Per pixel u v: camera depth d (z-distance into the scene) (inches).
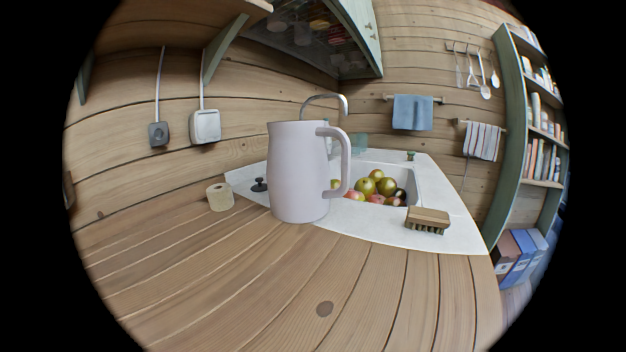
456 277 3.92
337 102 40.33
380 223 9.57
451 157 28.82
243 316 3.52
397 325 2.92
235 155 16.97
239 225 9.56
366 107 37.63
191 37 7.50
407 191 21.71
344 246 7.83
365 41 16.88
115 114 4.41
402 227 8.79
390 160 26.01
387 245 7.46
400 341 2.18
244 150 18.04
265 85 19.23
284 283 5.48
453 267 4.56
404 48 27.89
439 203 10.79
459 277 3.82
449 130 27.81
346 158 8.27
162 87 8.17
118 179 5.33
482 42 14.12
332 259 6.94
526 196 13.51
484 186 24.11
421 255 6.14
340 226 9.67
